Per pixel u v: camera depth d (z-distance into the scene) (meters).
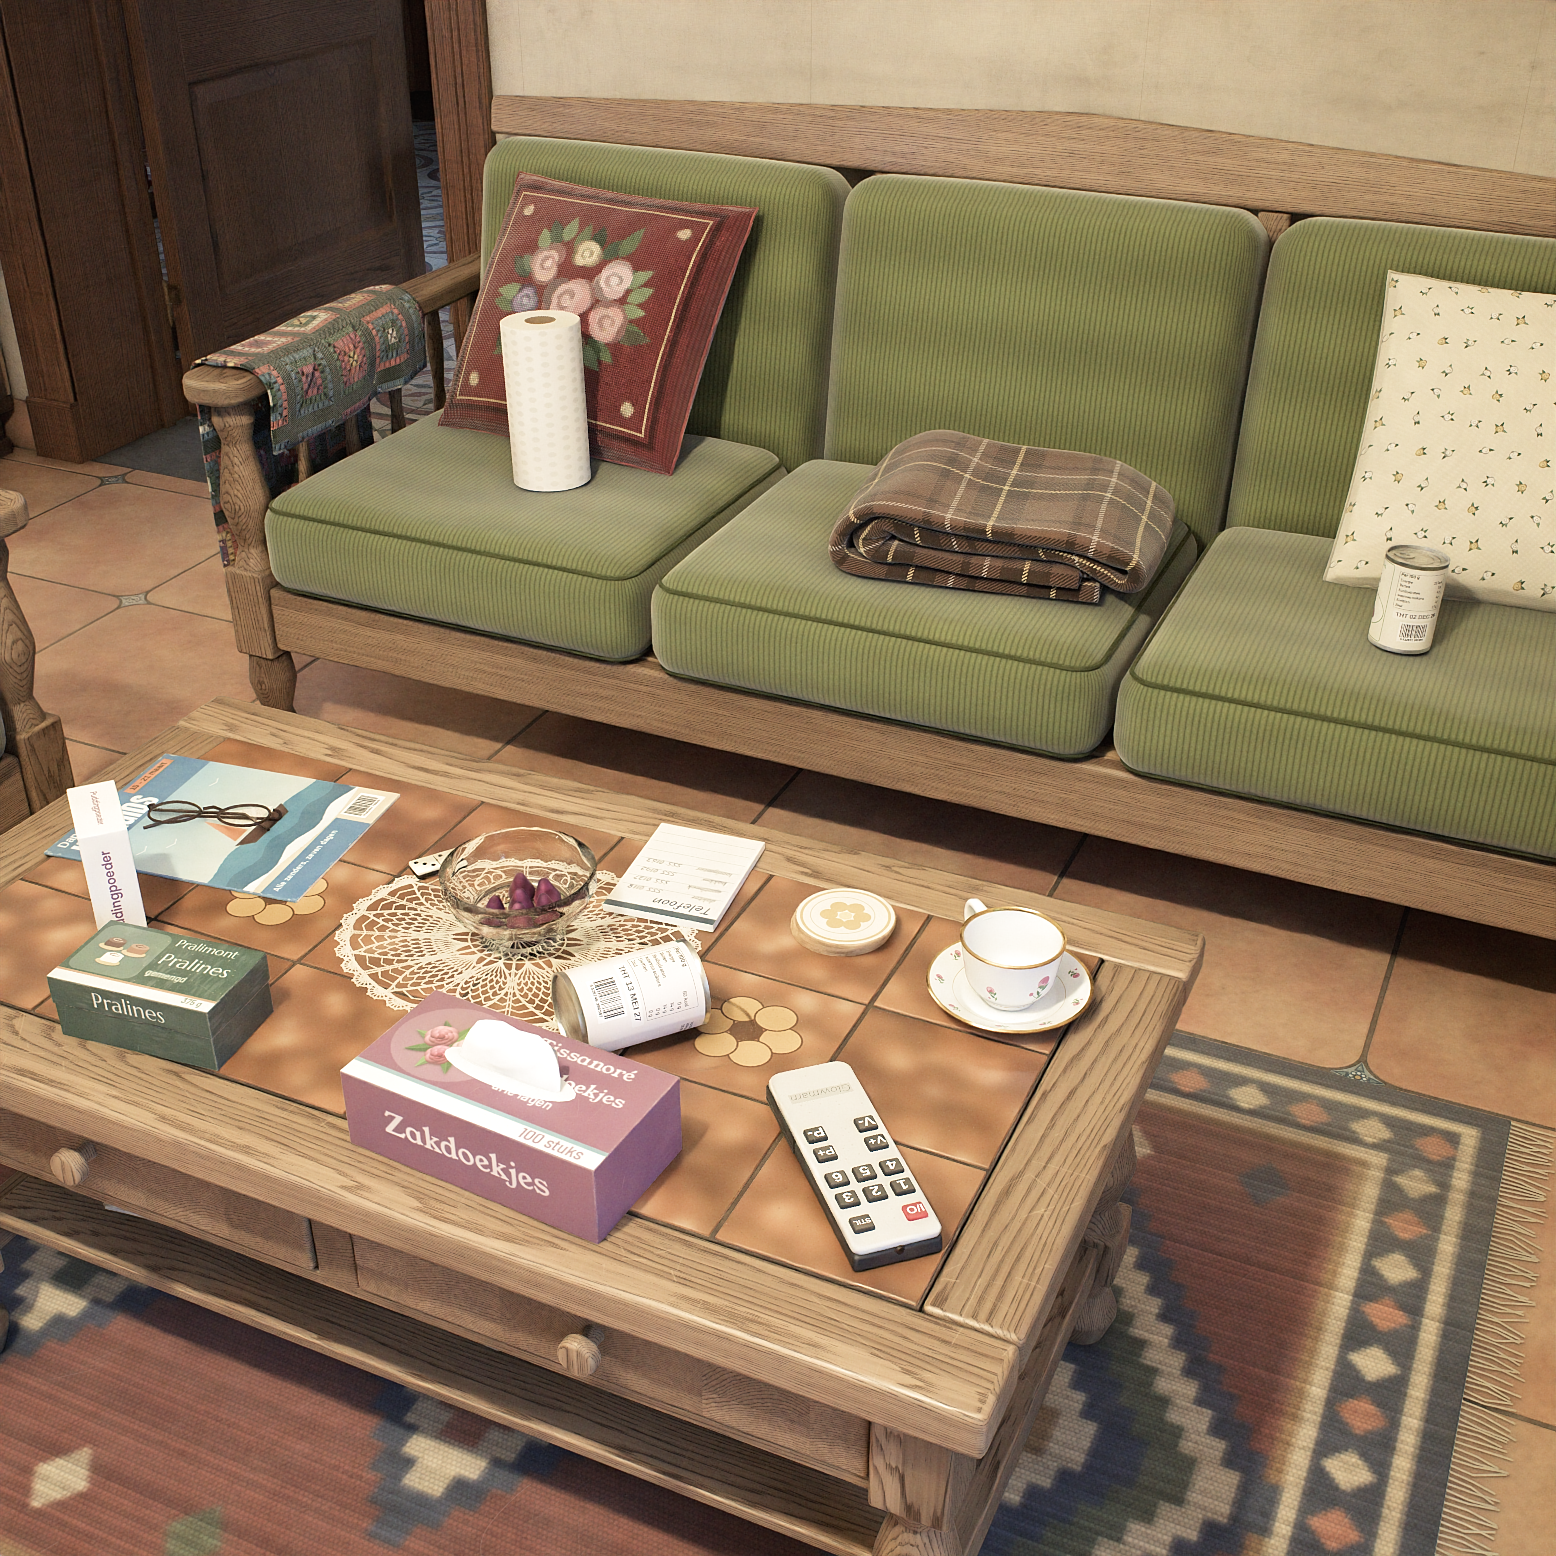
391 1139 1.376
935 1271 1.294
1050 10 2.716
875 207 2.674
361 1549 1.630
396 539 2.545
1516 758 2.023
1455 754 2.041
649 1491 1.683
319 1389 1.784
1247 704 2.124
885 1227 1.296
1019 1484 1.691
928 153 2.794
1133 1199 2.012
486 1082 1.358
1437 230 2.425
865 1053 1.499
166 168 3.924
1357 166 2.556
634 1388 1.374
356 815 1.811
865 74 2.875
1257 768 2.140
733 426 2.867
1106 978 1.588
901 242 2.669
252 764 1.903
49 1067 1.481
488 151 3.192
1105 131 2.678
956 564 2.315
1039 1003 1.546
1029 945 1.569
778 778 2.806
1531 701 2.080
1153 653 2.203
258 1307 1.669
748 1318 1.253
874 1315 1.256
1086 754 2.262
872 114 2.810
